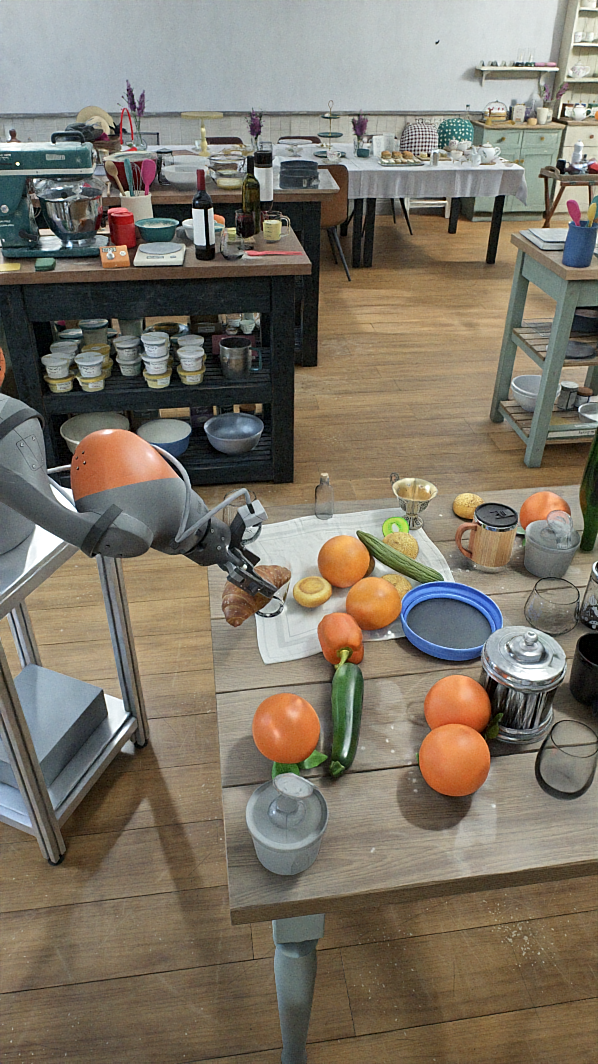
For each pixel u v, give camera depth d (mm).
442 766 978
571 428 3329
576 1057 1468
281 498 3156
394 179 5536
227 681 1214
